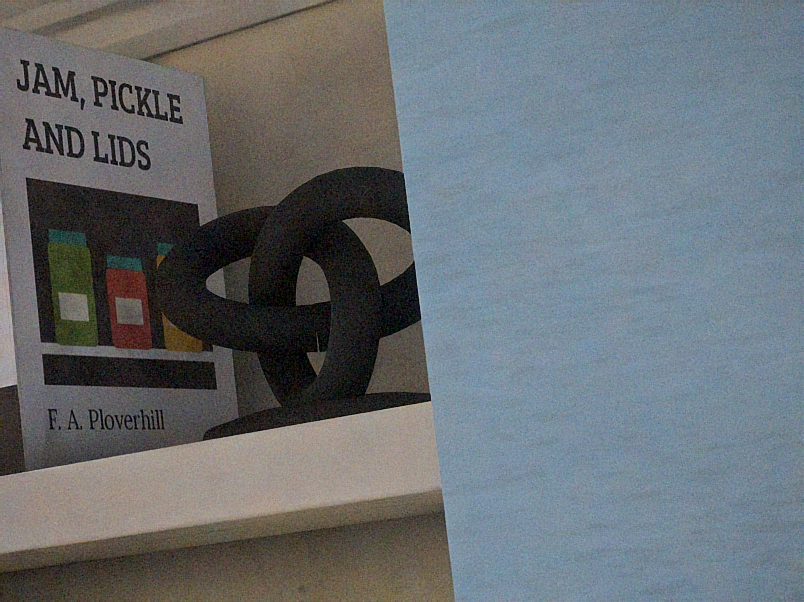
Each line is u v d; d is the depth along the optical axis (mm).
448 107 706
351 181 1074
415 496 954
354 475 943
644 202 661
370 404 1059
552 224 680
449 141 704
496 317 690
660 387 654
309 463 958
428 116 710
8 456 1123
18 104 1165
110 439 1182
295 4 1342
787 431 628
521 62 690
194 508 995
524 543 678
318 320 1105
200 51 1395
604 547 661
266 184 1356
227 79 1380
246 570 1346
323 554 1312
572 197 676
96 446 1170
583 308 671
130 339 1214
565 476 671
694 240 650
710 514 641
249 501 977
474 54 701
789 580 625
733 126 645
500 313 689
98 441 1172
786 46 636
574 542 668
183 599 1375
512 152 690
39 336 1145
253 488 976
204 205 1304
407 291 1105
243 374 1357
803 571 623
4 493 1068
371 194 1073
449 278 701
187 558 1375
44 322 1150
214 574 1361
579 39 678
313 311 1108
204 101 1325
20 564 1301
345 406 1061
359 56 1319
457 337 698
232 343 1110
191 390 1257
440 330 702
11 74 1164
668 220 655
